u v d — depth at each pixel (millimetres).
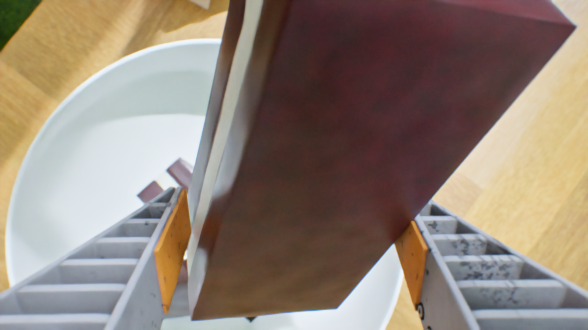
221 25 400
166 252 120
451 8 73
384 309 304
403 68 81
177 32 397
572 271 408
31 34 390
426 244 114
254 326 368
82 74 391
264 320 370
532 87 414
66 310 100
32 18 390
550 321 90
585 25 419
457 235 117
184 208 141
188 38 397
